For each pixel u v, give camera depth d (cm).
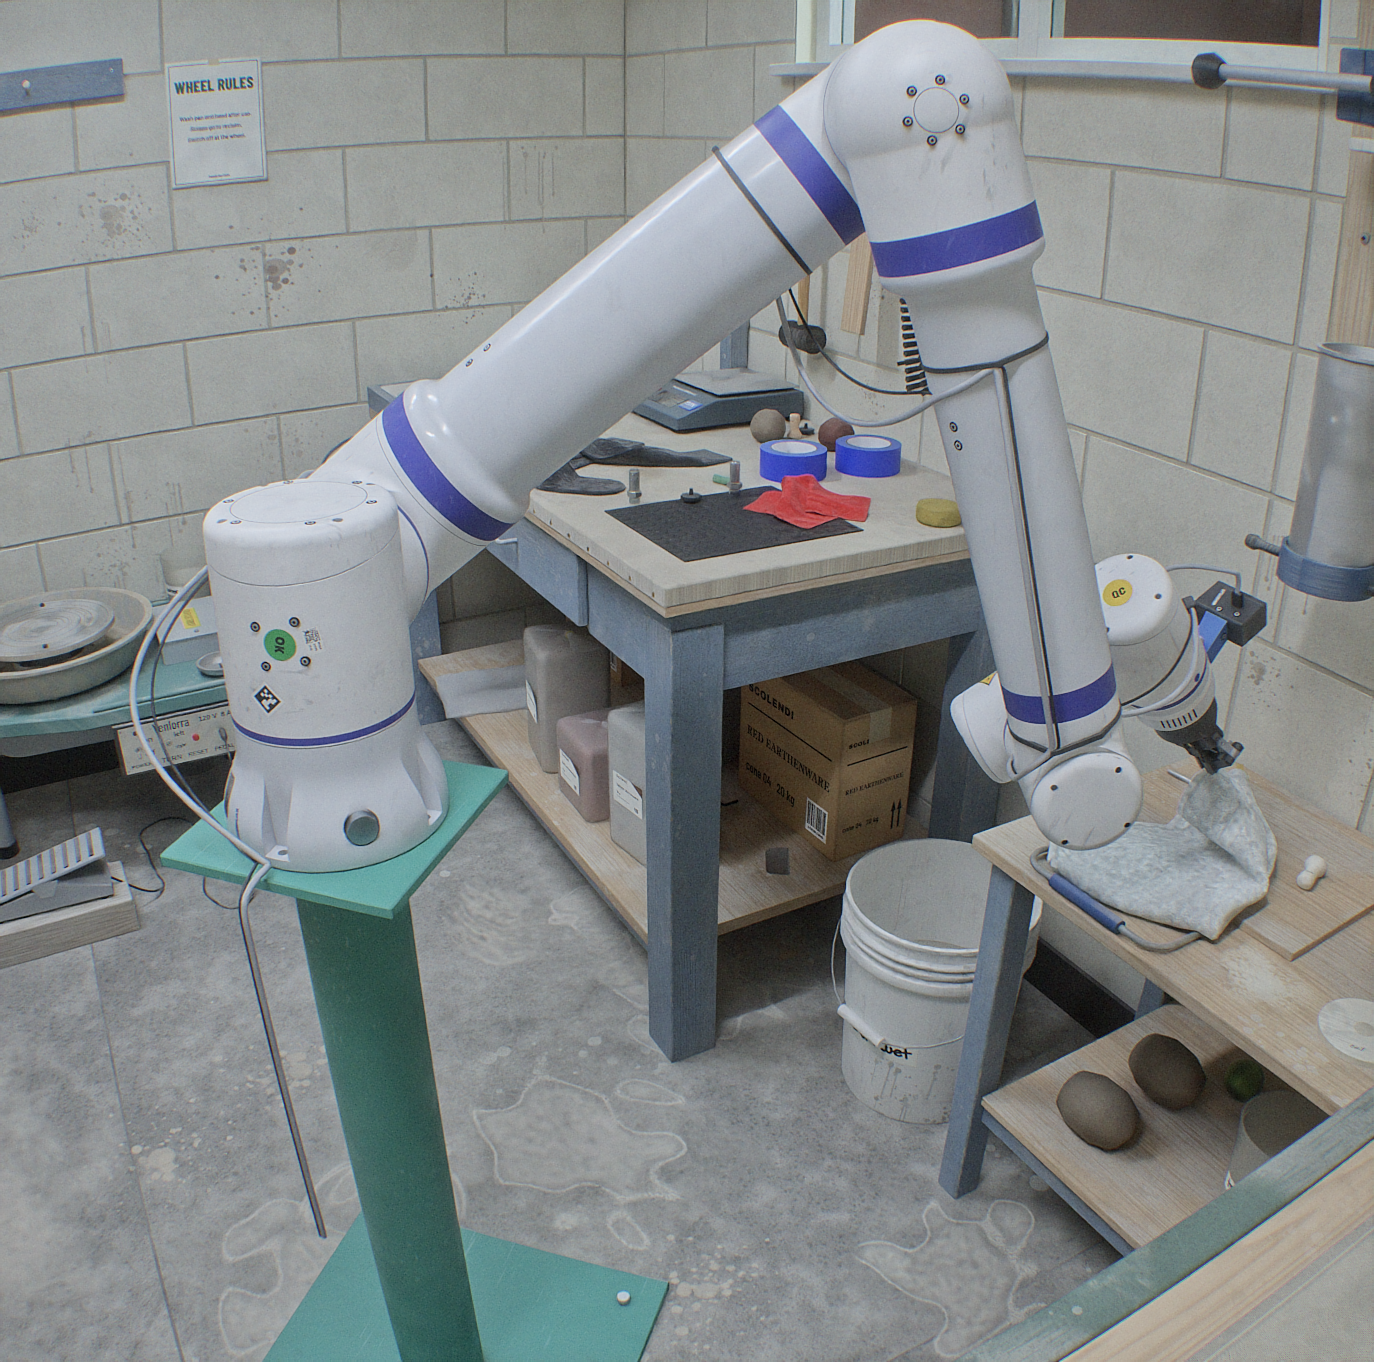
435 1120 122.3
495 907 239.7
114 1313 148.8
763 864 221.7
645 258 96.6
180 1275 156.2
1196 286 155.9
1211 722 124.0
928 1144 184.2
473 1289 156.9
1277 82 114.3
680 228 95.5
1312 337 141.7
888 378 220.8
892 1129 187.2
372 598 93.2
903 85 76.8
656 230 96.4
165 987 213.5
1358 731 148.6
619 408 104.0
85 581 265.7
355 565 90.9
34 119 219.7
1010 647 98.2
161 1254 159.2
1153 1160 152.2
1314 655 152.7
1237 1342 58.0
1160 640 109.3
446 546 107.4
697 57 251.1
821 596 176.6
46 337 240.1
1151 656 110.6
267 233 255.6
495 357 101.7
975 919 198.9
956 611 193.5
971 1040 162.3
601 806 232.4
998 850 146.9
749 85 236.8
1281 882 137.8
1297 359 144.6
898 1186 176.5
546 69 270.5
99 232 236.9
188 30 228.0
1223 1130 156.4
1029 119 174.4
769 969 223.6
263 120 244.3
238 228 251.9
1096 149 164.6
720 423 235.7
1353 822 151.9
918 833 231.4
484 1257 162.0
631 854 222.9
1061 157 171.0
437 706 308.4
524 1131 186.1
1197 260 154.6
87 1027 202.1
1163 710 118.0
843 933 184.9
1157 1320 60.3
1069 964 208.7
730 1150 183.4
